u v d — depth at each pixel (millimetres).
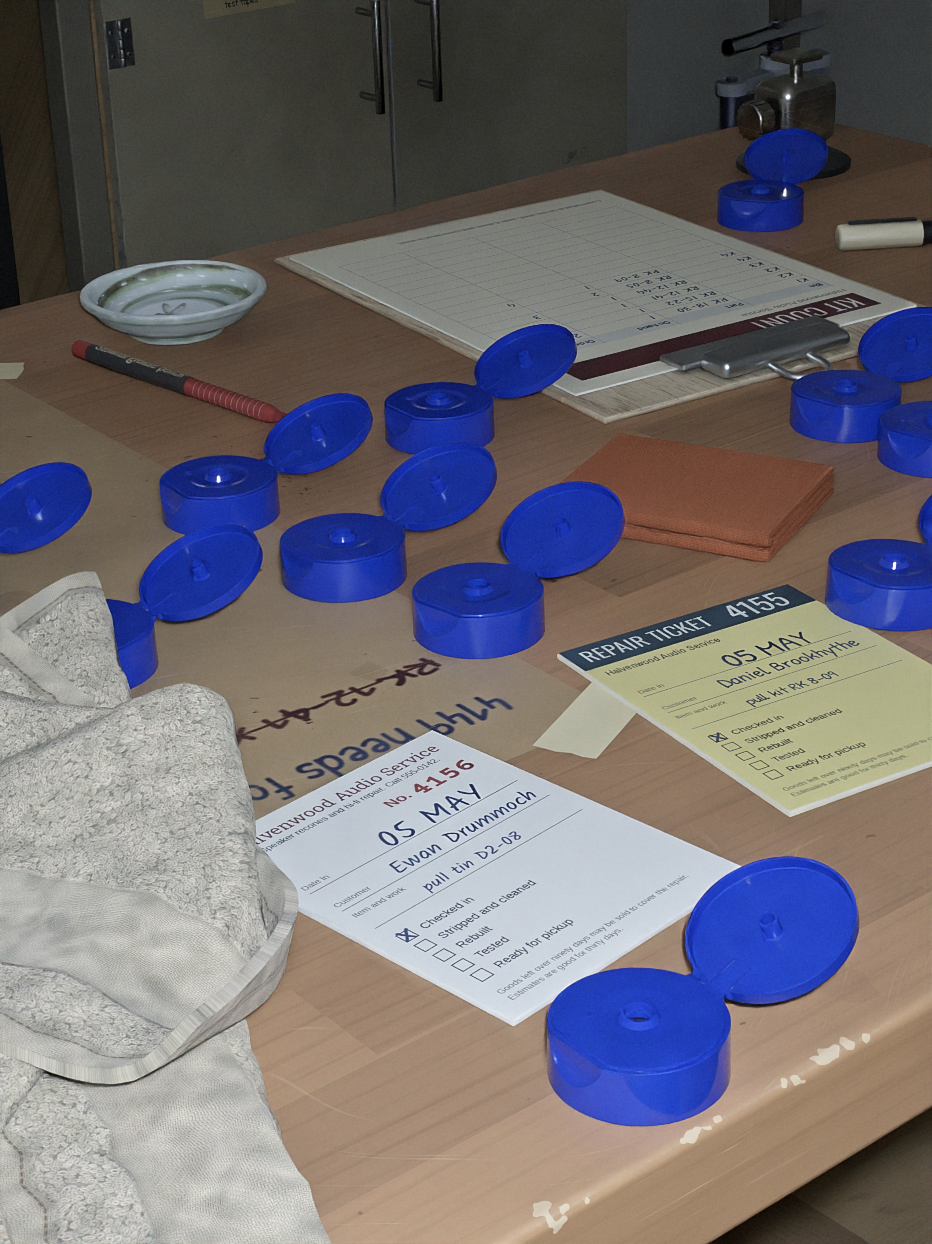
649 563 954
